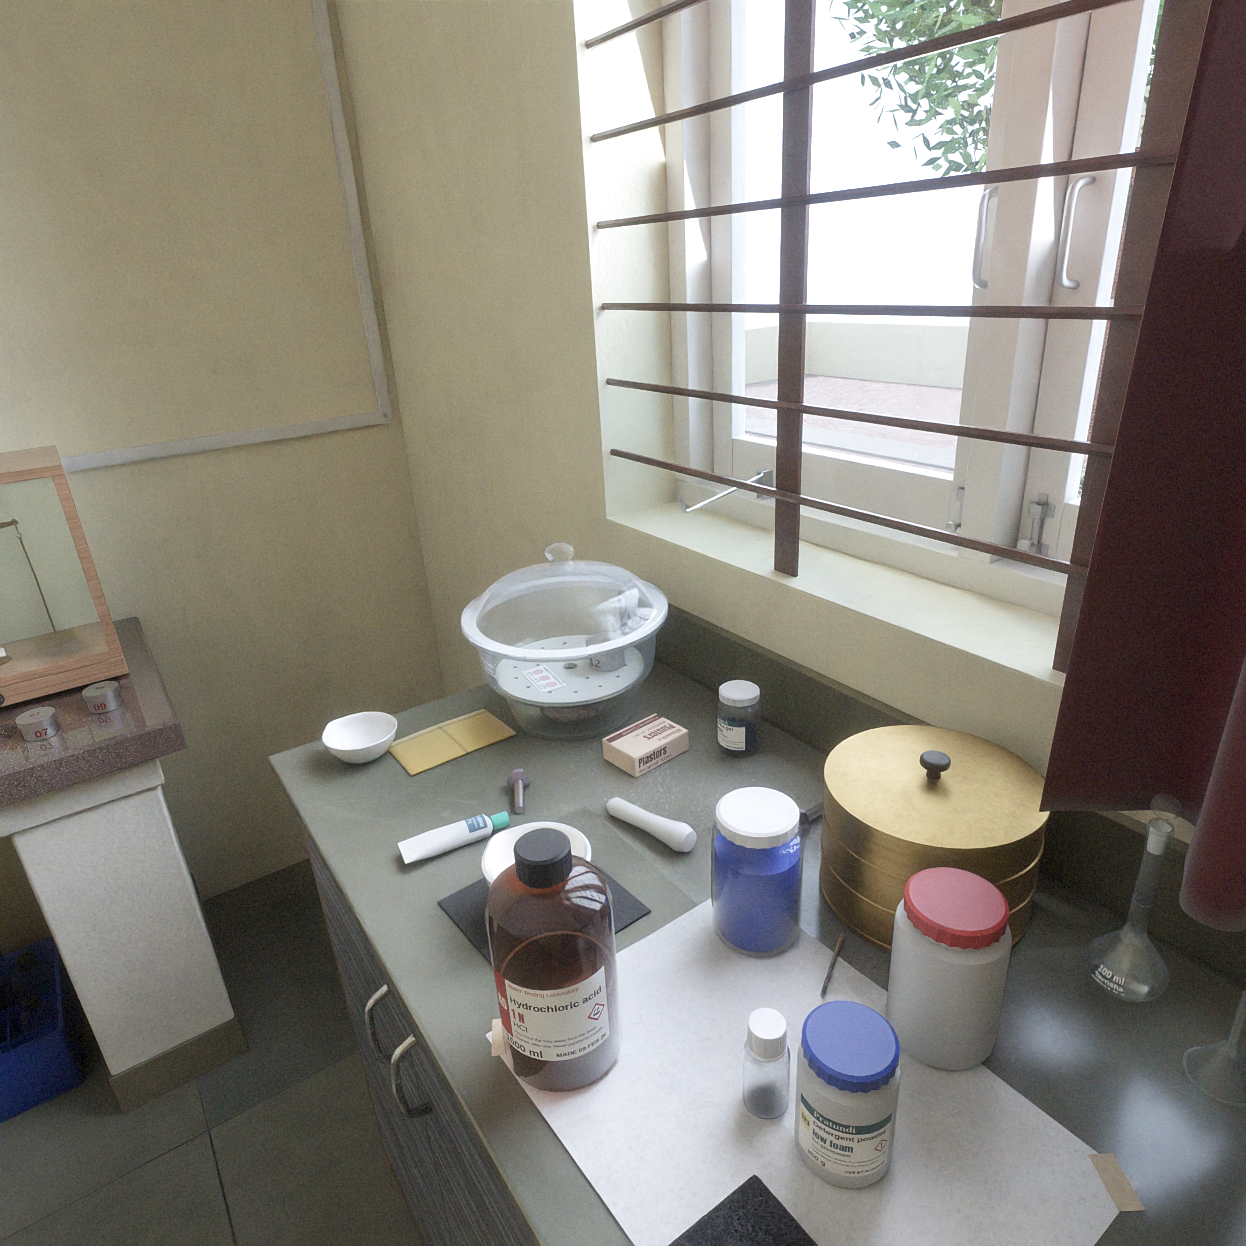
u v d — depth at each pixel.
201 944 1.653
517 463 1.659
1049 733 0.838
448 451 1.938
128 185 1.682
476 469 1.833
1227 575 0.625
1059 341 0.922
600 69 1.191
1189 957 0.755
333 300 1.964
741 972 0.768
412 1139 1.134
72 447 1.761
